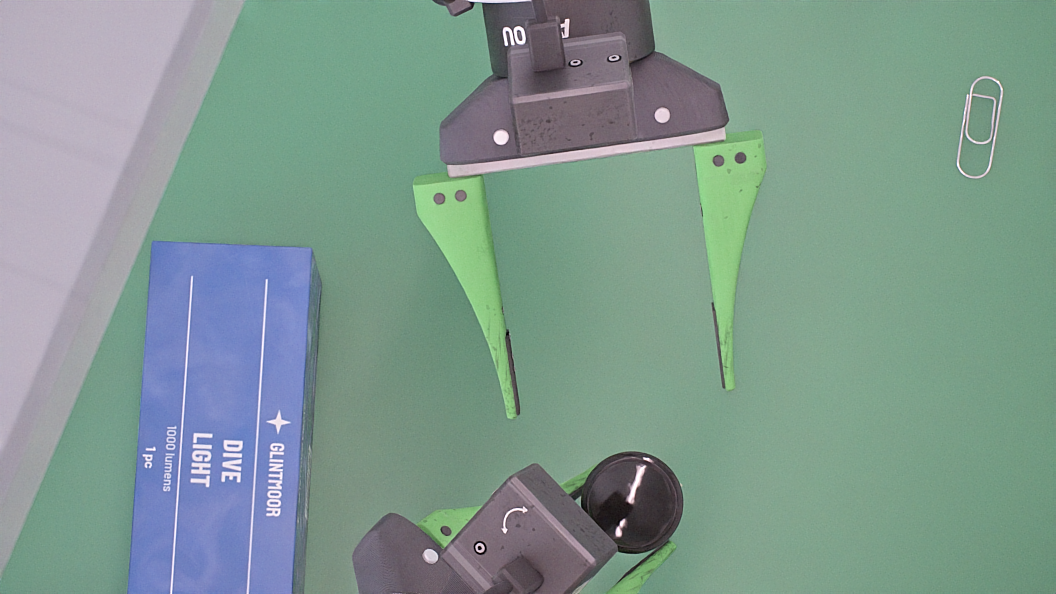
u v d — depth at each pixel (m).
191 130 1.361
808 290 1.348
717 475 1.330
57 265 0.270
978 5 1.376
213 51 0.285
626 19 1.073
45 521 1.324
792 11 1.375
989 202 1.357
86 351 0.279
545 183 1.357
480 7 1.374
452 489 1.328
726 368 1.120
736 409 1.336
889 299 1.347
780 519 1.326
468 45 1.370
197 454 1.255
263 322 1.266
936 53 1.371
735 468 1.331
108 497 1.326
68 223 0.271
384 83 1.366
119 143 0.273
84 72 0.274
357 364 1.339
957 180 1.359
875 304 1.347
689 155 1.360
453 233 1.107
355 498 1.327
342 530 1.324
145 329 1.266
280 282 1.270
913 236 1.353
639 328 1.344
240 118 1.362
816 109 1.365
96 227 0.271
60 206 0.271
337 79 1.366
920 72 1.369
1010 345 1.343
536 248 1.351
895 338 1.344
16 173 0.272
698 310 1.346
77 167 0.272
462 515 1.095
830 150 1.361
